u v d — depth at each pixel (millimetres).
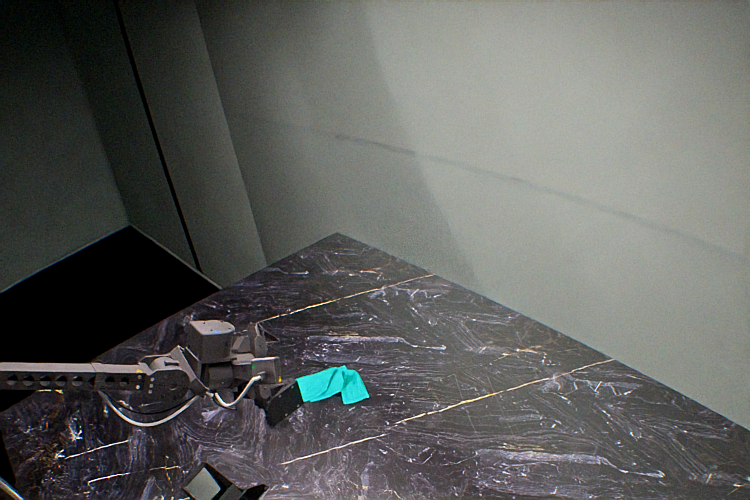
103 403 1725
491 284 1892
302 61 2058
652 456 1230
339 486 1334
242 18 2206
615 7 1057
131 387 1033
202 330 1067
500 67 1404
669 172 1188
